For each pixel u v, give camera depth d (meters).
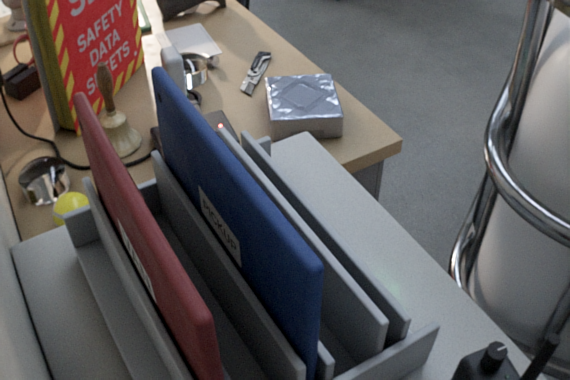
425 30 2.767
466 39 2.716
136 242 0.394
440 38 2.713
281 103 0.969
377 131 0.990
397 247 0.596
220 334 0.503
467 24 2.833
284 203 0.500
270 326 0.412
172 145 0.504
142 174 0.914
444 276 0.567
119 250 0.462
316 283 0.339
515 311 0.682
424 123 2.221
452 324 0.526
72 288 0.555
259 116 1.020
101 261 0.561
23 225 0.832
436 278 0.566
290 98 0.980
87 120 0.433
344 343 0.486
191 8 1.301
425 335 0.451
